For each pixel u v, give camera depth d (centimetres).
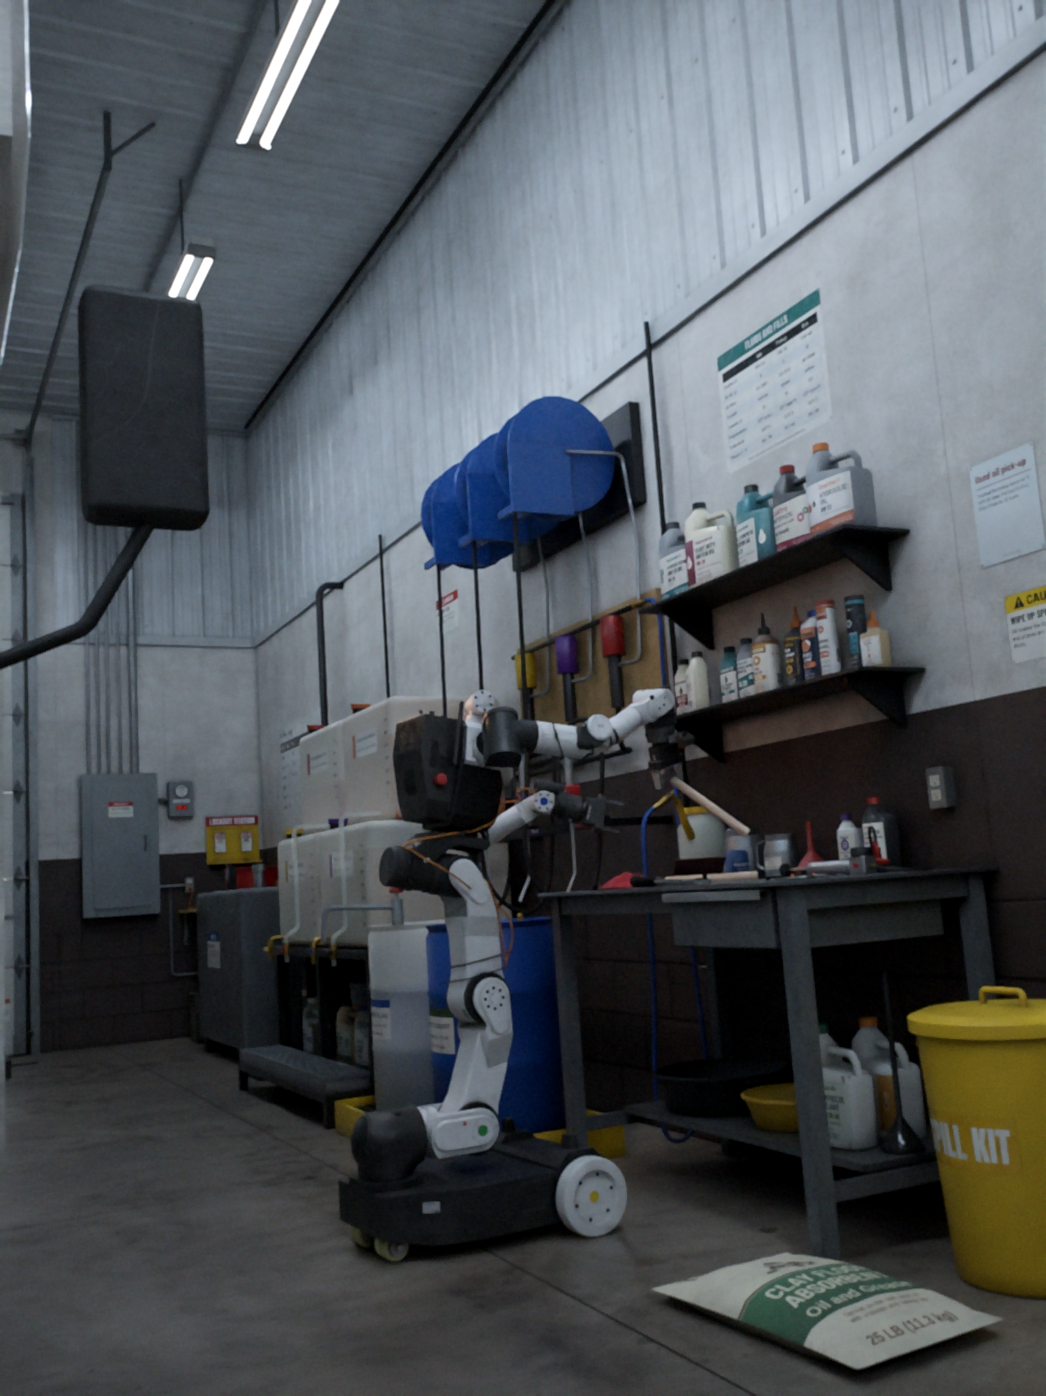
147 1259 349.5
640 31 498.4
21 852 910.2
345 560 812.5
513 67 595.0
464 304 649.2
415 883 357.3
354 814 610.0
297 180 678.7
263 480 990.7
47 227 709.4
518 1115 431.3
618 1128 437.3
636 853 498.4
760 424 428.9
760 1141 349.0
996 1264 277.4
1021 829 329.7
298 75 492.3
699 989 445.8
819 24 402.8
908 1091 337.3
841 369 392.7
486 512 513.7
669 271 479.5
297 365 907.0
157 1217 396.2
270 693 976.0
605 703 515.1
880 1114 340.1
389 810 567.6
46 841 923.7
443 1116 345.7
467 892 360.0
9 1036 888.6
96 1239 374.8
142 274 767.9
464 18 562.5
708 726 445.6
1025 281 329.7
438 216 681.3
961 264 349.3
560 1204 339.0
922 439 361.9
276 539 961.5
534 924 446.7
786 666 395.7
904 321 368.6
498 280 614.0
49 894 919.0
